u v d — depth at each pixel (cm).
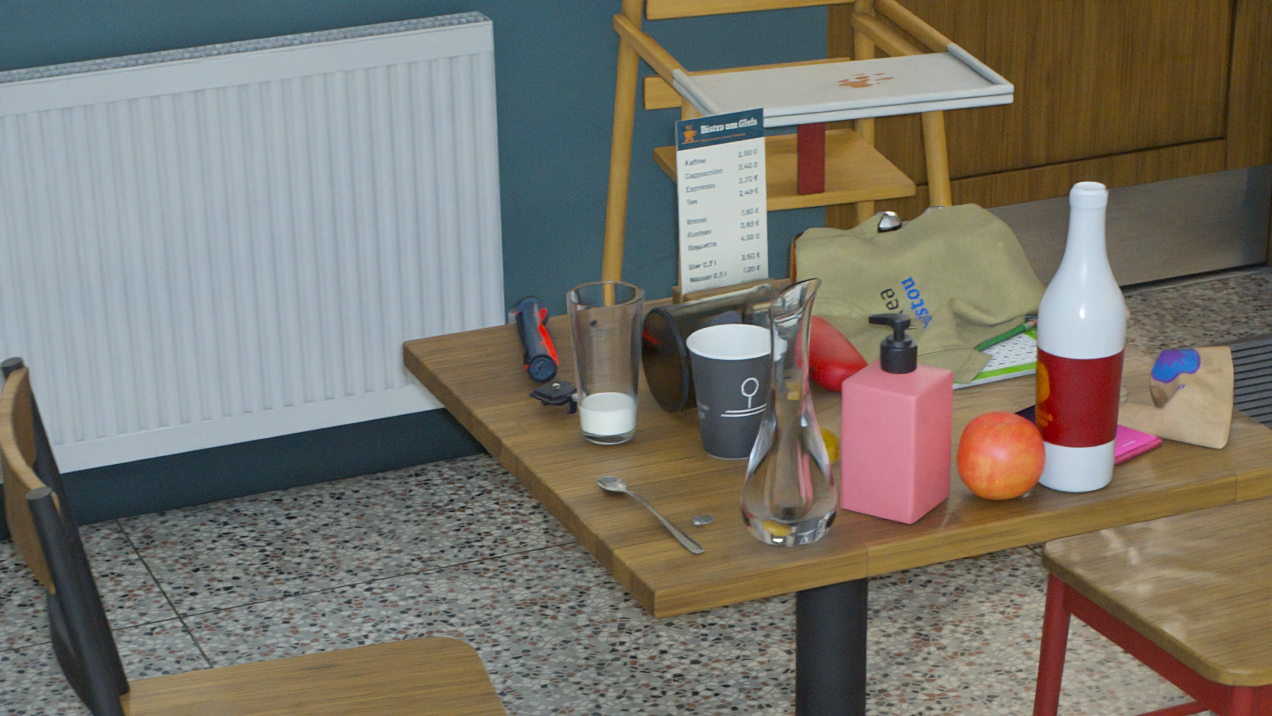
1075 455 275.4
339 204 450.0
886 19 508.3
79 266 438.5
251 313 451.5
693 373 285.5
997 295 315.7
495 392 304.5
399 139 449.1
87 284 440.3
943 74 410.0
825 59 452.4
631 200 478.9
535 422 296.9
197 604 438.6
